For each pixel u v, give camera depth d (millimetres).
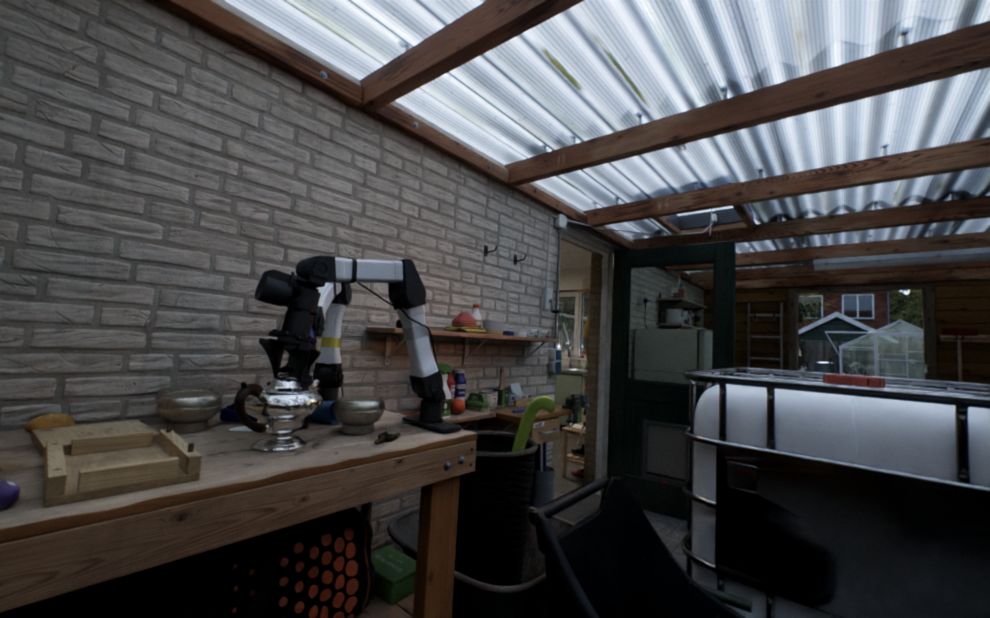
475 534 1349
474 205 2189
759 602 1336
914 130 1811
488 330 2098
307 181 1510
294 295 905
